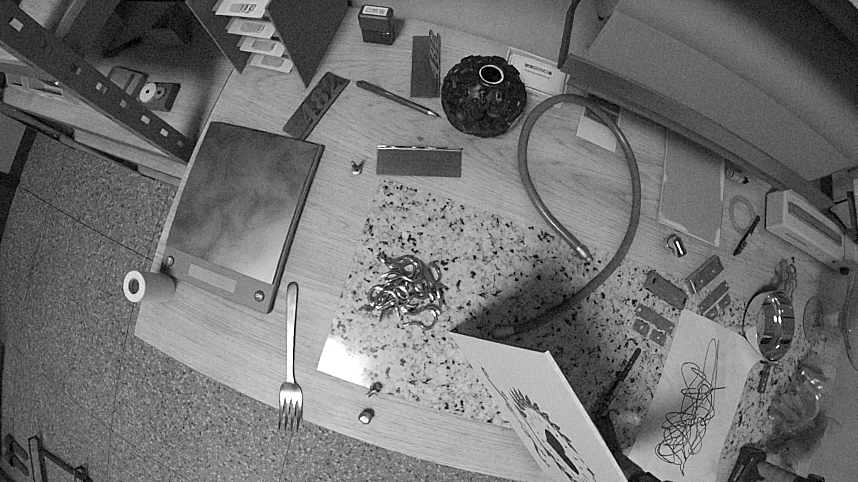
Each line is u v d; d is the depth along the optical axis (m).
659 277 0.488
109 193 1.435
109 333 1.328
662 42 0.257
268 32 0.455
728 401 0.468
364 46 0.558
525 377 0.256
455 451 0.462
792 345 0.482
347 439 1.290
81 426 1.240
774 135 0.281
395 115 0.538
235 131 0.511
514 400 0.344
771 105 0.249
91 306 1.345
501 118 0.452
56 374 1.278
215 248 0.483
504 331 0.472
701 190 0.521
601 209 0.519
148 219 1.417
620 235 0.513
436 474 1.270
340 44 0.559
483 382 0.469
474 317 0.492
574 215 0.517
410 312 0.476
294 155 0.505
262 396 0.470
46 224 1.405
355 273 0.499
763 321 0.489
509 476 0.455
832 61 0.179
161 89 0.557
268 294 0.479
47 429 1.219
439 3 0.527
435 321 0.485
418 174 0.520
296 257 0.502
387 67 0.552
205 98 0.586
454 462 0.459
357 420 0.467
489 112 0.453
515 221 0.513
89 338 1.319
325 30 0.525
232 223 0.489
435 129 0.535
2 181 1.315
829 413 0.468
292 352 0.476
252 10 0.410
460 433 0.466
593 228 0.514
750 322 0.466
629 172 0.530
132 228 1.409
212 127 0.513
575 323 0.491
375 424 0.467
